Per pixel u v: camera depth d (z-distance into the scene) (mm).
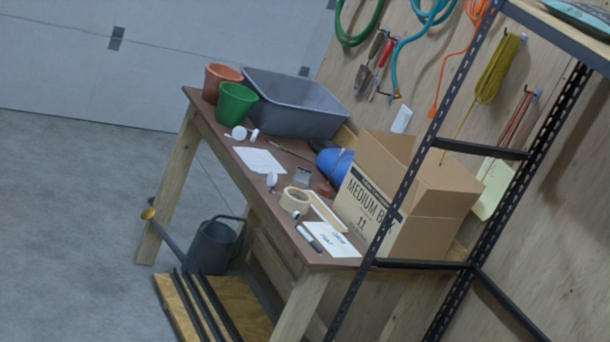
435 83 2973
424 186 2807
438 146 2289
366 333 3145
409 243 2590
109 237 3731
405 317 2819
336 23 3377
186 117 3342
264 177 2833
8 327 2970
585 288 2347
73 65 4467
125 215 3949
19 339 2938
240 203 4512
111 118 4742
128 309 3324
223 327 3333
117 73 4605
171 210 3546
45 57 4375
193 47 4722
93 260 3528
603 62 1801
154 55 4643
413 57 3091
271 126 3169
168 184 3465
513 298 2563
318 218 2711
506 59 2631
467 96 2829
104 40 4466
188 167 3462
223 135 3020
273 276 3599
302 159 3103
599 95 2379
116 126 4774
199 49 4746
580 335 2344
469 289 2723
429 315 2867
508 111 2665
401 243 2570
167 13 4539
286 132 3219
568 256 2408
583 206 2383
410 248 2606
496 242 2646
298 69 5119
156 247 3621
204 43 4738
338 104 3381
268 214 2735
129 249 3706
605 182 2330
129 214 3971
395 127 3123
